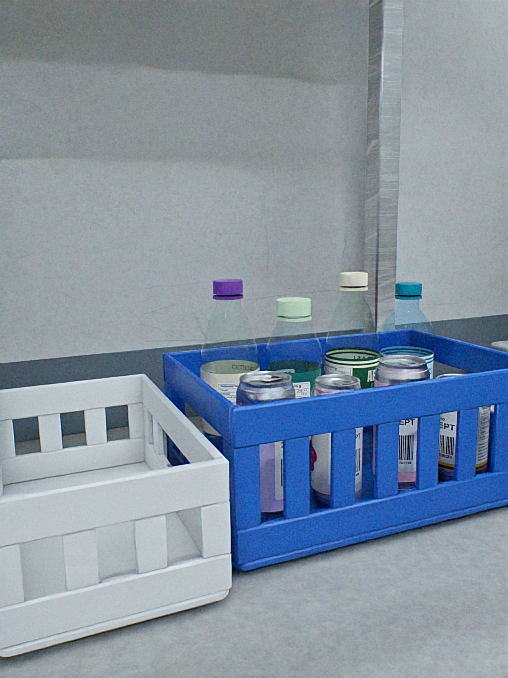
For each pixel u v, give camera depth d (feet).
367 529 1.871
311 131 3.197
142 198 2.915
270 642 1.483
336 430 1.763
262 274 3.228
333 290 3.415
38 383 2.860
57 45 2.658
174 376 2.183
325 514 1.799
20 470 2.273
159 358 3.071
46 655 1.451
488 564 1.800
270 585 1.715
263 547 1.734
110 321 2.956
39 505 1.363
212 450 1.597
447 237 3.661
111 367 2.983
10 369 2.801
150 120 2.867
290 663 1.412
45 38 2.636
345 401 1.758
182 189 2.983
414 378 2.016
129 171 2.869
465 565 1.797
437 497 1.962
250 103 3.042
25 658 1.443
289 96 3.116
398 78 3.049
